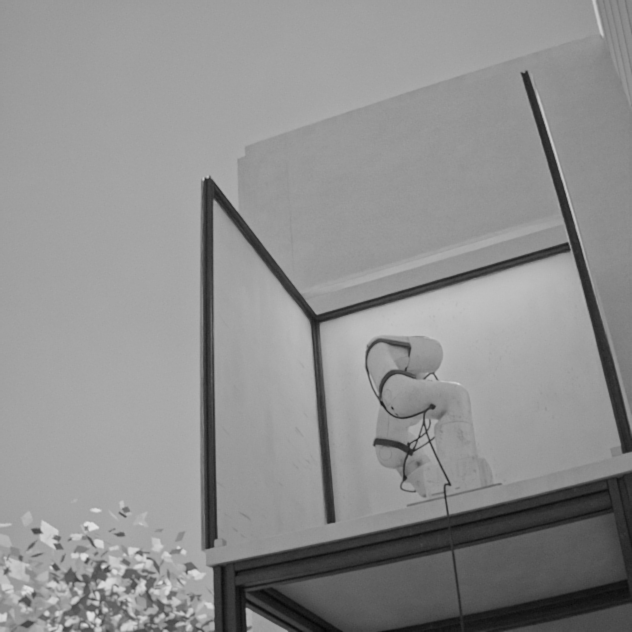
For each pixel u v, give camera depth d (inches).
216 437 83.60
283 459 97.25
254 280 103.63
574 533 74.28
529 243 118.72
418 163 132.39
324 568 70.82
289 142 144.25
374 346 82.42
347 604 84.88
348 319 117.38
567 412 100.05
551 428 99.78
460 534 67.97
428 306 113.90
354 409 110.56
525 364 104.89
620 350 106.56
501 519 67.78
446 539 68.20
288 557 72.38
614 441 96.17
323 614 87.00
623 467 65.21
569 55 132.19
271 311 106.38
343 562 70.41
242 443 88.57
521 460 99.43
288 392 104.15
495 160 127.52
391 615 88.76
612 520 72.71
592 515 66.15
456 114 134.43
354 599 83.78
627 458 65.43
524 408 102.30
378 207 131.04
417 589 82.67
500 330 108.46
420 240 125.44
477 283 112.80
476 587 83.59
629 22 95.39
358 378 112.48
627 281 110.66
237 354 93.54
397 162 133.95
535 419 101.07
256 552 73.22
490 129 130.64
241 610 72.86
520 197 122.84
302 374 110.14
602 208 117.16
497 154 127.92
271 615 80.44
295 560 72.38
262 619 106.17
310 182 138.29
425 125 135.57
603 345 70.65
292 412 103.55
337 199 134.63
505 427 101.97
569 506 65.78
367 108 145.15
